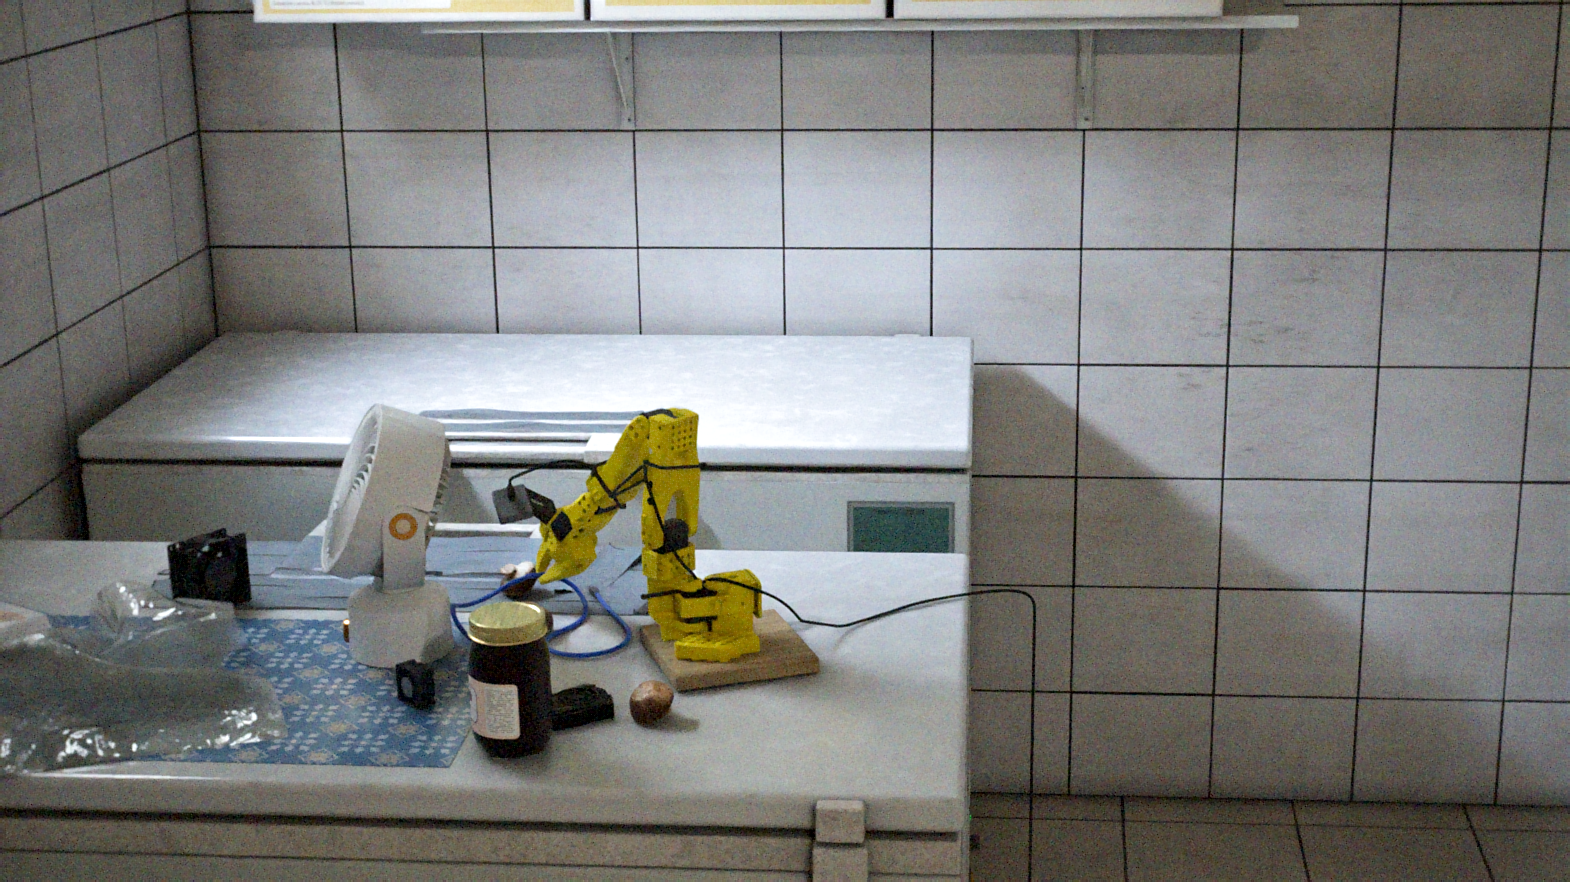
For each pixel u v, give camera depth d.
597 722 2.170
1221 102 3.600
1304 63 3.572
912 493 3.109
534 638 2.058
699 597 2.286
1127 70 3.599
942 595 2.501
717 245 3.739
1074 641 3.884
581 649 2.357
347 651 2.358
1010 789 3.973
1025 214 3.679
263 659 2.340
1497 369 3.685
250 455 3.174
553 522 2.379
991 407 3.777
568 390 3.395
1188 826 3.842
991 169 3.663
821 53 3.633
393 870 2.061
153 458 3.190
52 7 3.165
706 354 3.603
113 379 3.402
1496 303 3.654
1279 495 3.778
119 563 2.647
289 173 3.767
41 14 3.128
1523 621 3.804
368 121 3.730
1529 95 3.556
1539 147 3.577
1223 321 3.701
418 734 2.145
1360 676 3.858
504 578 2.521
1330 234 3.645
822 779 2.037
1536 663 3.823
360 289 3.814
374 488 2.215
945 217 3.692
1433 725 3.871
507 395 3.372
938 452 3.085
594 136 3.704
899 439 3.110
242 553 2.500
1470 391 3.699
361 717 2.187
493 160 3.731
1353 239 3.645
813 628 2.407
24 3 3.072
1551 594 3.787
